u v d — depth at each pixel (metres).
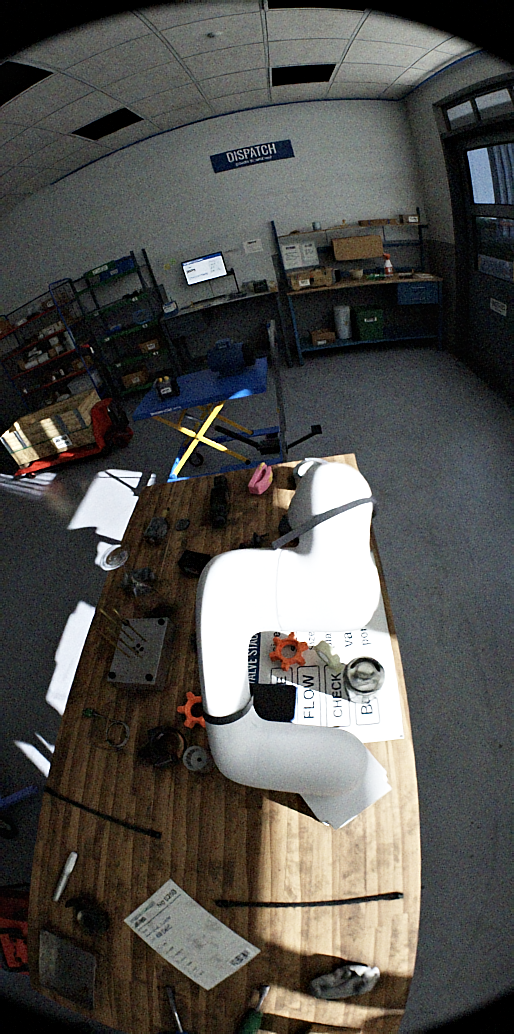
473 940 0.479
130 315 3.910
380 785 0.417
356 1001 0.174
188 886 0.400
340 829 0.435
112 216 2.929
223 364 2.006
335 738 0.320
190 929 0.336
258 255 3.326
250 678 0.664
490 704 1.153
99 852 0.454
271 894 0.375
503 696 1.154
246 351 1.928
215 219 3.032
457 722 1.153
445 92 0.996
